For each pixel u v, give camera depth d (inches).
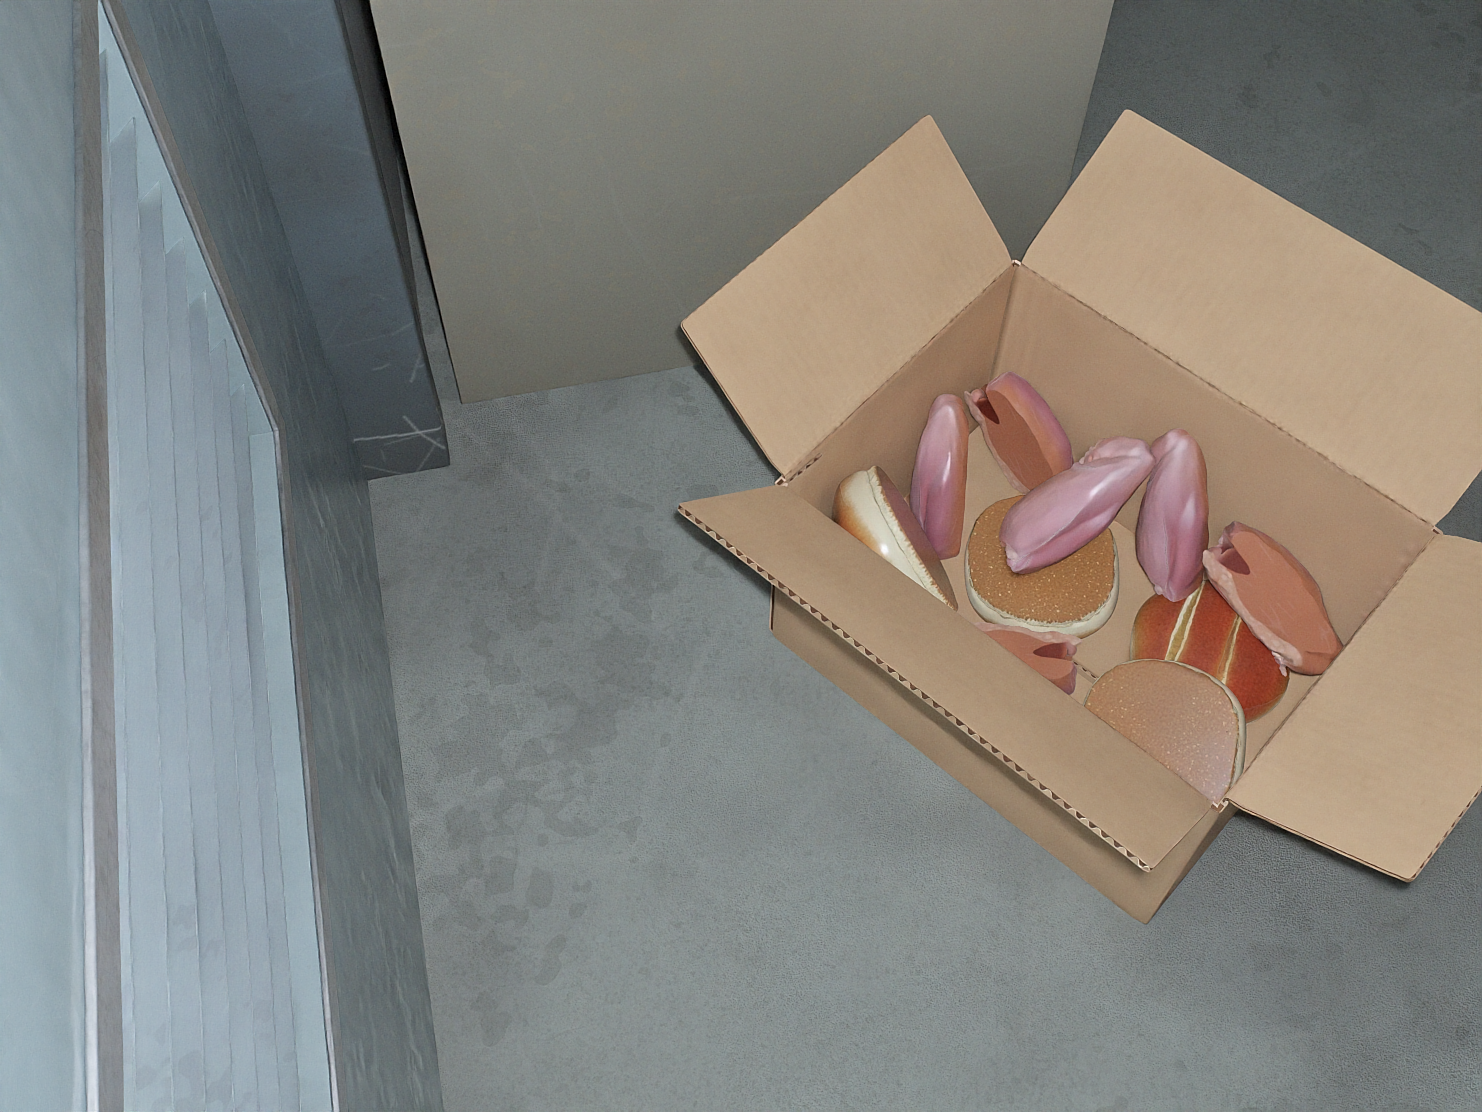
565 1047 38.69
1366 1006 39.32
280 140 35.76
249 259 31.43
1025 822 41.00
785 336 38.14
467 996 39.30
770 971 39.66
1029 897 40.66
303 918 25.62
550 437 47.74
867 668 41.47
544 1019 39.03
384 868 34.95
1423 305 38.16
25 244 16.35
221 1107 19.16
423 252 51.36
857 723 43.08
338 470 39.83
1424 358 38.05
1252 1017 39.16
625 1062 38.52
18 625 14.03
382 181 38.46
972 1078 38.38
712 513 34.63
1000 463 45.46
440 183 40.76
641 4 37.44
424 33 36.84
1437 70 55.85
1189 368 39.95
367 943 30.60
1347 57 56.15
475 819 41.63
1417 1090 38.31
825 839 41.41
